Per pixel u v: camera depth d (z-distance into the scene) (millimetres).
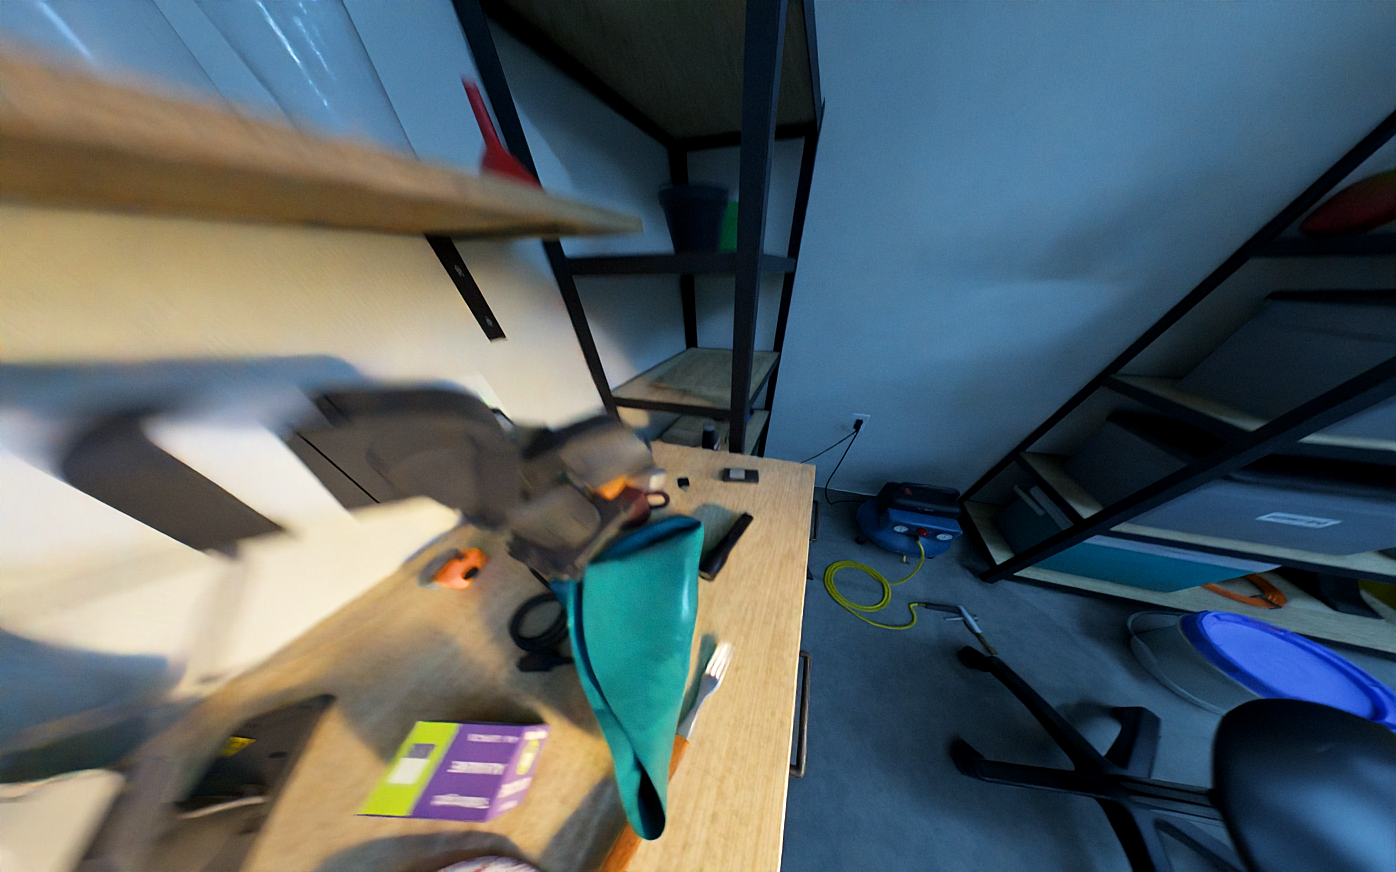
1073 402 1005
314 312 313
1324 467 687
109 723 262
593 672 273
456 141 387
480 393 489
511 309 509
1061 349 930
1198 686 833
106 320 222
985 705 862
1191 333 820
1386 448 539
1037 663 951
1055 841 657
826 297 1008
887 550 1340
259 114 134
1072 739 712
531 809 240
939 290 908
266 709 297
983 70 618
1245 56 536
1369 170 581
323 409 133
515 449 136
